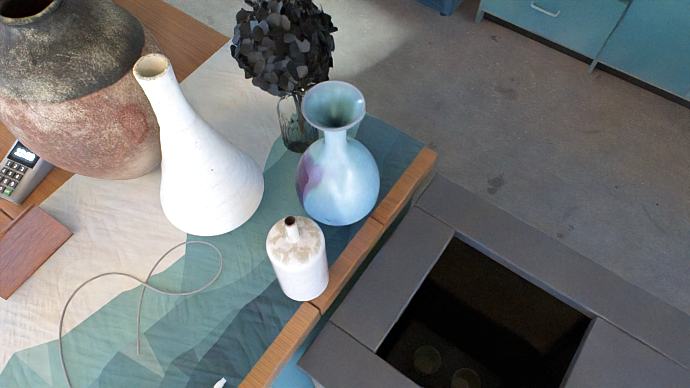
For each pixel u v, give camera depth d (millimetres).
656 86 2170
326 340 906
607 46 2147
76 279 883
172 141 715
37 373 805
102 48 688
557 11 2168
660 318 921
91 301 863
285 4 785
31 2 742
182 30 1189
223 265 893
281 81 766
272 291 868
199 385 793
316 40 754
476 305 1326
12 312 855
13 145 982
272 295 865
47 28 652
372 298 943
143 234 924
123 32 718
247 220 937
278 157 1006
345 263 894
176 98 659
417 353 1566
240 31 764
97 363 812
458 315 1447
